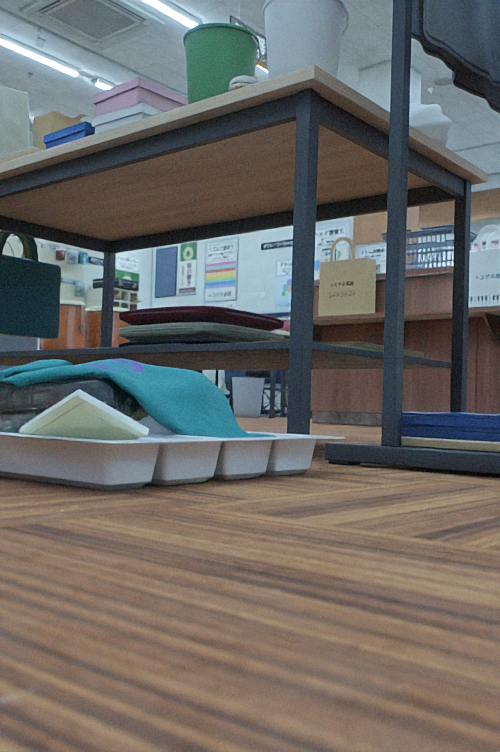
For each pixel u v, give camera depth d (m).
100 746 0.213
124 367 1.031
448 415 1.241
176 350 1.629
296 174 1.447
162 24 7.266
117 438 0.845
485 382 4.110
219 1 6.878
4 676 0.264
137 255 10.143
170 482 0.886
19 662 0.278
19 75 8.591
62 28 7.399
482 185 11.627
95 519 0.617
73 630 0.318
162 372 1.067
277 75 1.526
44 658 0.283
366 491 0.894
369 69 8.072
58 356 1.931
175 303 10.026
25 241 2.727
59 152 1.882
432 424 1.258
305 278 1.424
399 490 0.917
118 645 0.301
